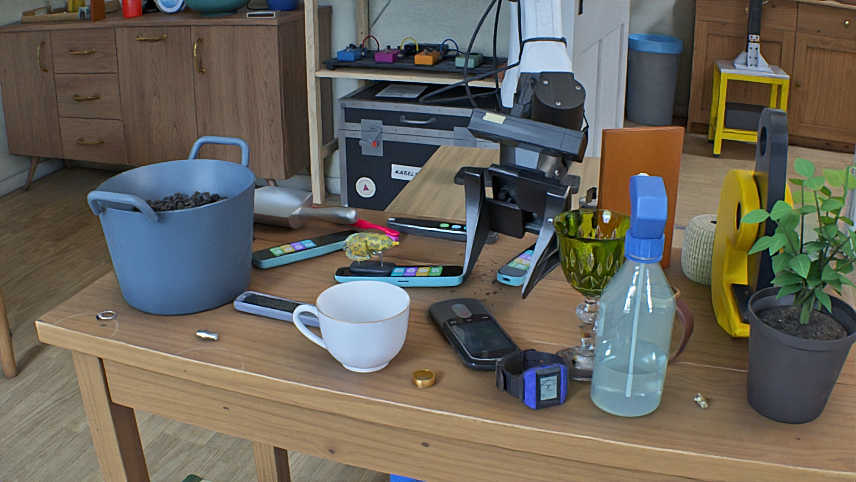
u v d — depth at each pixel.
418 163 2.875
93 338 0.851
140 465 0.996
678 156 0.955
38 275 2.783
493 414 0.726
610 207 0.958
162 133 3.210
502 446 0.723
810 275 0.661
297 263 1.029
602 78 2.500
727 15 4.214
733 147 4.306
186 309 0.893
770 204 0.747
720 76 3.954
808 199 0.856
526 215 0.939
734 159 4.093
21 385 2.106
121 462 0.959
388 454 0.811
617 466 0.692
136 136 3.260
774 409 0.694
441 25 3.133
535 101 0.891
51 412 1.994
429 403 0.743
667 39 4.724
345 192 3.013
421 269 0.975
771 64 4.237
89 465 1.800
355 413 0.764
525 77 0.983
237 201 0.880
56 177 3.858
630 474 0.728
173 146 3.215
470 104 2.801
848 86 4.122
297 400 0.782
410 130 2.836
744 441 0.674
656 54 4.509
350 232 1.088
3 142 3.584
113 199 0.807
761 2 3.869
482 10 3.057
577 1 2.024
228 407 0.861
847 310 0.701
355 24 3.245
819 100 4.213
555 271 1.006
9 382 2.116
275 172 3.101
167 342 0.841
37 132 3.447
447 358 0.817
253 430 0.862
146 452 1.862
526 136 0.845
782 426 0.691
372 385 0.771
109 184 0.934
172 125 3.179
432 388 0.766
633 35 4.729
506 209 0.916
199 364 0.808
